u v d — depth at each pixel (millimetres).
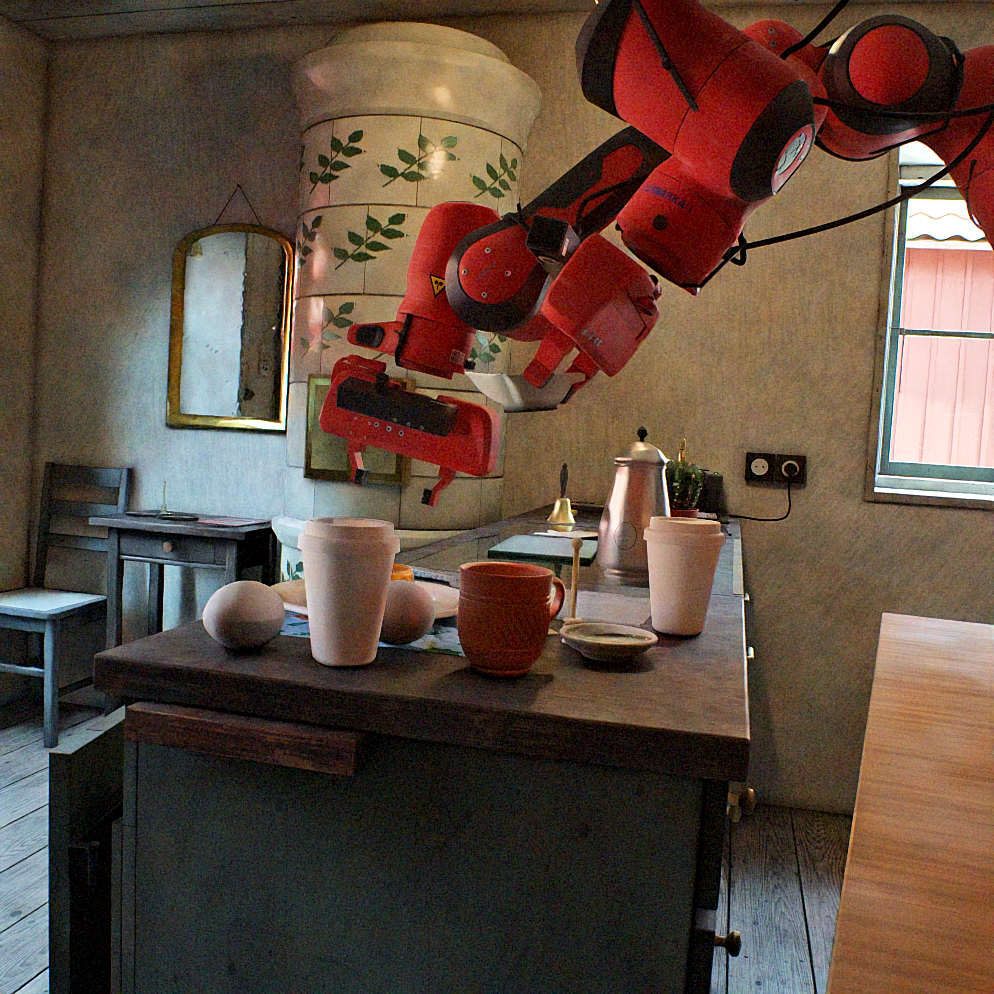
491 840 781
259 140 3298
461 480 2593
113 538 3128
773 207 2912
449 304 1020
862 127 866
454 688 811
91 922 931
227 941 846
